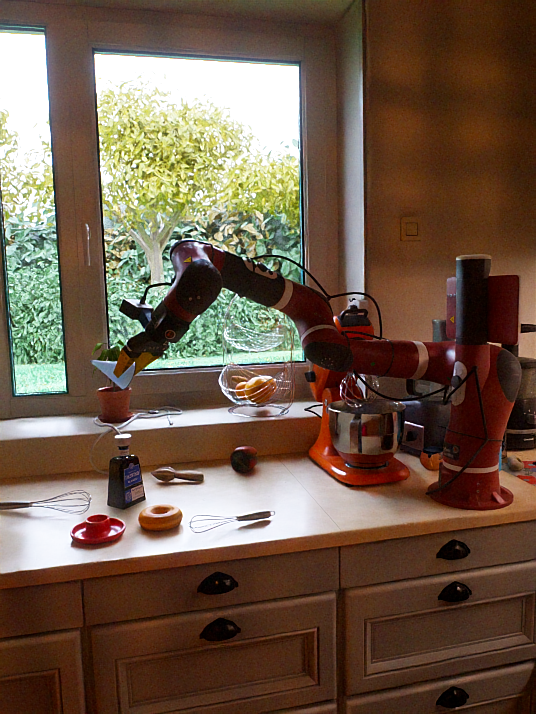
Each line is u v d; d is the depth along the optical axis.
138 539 1.258
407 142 1.903
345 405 1.728
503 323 1.343
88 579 1.174
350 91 1.993
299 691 1.303
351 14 1.947
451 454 1.426
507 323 1.332
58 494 1.555
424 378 1.587
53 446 1.720
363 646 1.328
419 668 1.370
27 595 1.149
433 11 1.875
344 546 1.300
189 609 1.231
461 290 1.393
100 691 1.195
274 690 1.290
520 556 1.414
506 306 1.331
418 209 1.938
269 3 1.918
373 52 1.844
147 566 1.179
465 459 1.401
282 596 1.278
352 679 1.331
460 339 1.408
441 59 1.899
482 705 1.444
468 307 1.384
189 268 1.239
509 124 1.981
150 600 1.209
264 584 1.265
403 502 1.437
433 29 1.881
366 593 1.315
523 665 1.450
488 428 1.381
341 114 2.088
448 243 1.977
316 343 1.462
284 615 1.273
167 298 1.262
